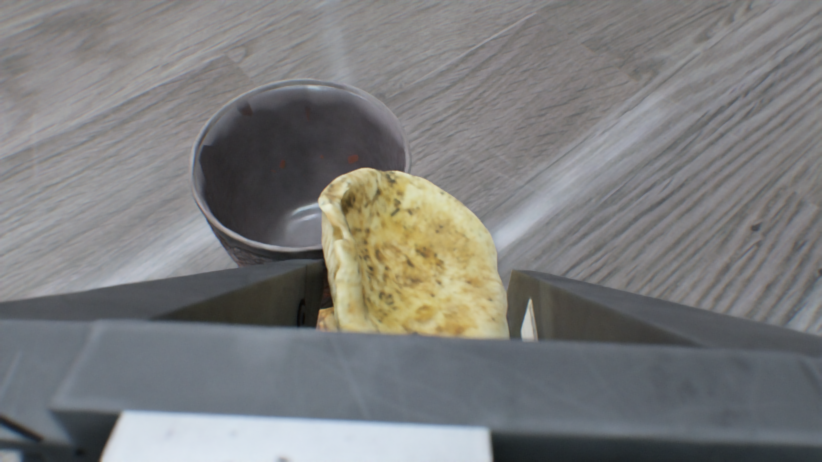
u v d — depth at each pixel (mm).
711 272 253
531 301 116
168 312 51
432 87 307
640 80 318
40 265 240
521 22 341
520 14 345
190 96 295
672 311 71
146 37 318
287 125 221
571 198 272
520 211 266
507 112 300
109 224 252
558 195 272
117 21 324
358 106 211
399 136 199
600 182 278
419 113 297
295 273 108
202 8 333
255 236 231
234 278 85
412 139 287
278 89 208
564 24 341
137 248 246
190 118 287
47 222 251
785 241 264
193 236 251
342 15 336
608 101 308
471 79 312
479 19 340
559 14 346
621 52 330
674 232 264
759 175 285
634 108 306
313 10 337
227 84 301
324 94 212
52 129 279
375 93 303
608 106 306
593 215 267
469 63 319
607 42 334
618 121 300
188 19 328
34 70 300
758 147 295
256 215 233
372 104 206
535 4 350
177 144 278
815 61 334
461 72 315
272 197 239
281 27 328
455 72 315
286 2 340
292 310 107
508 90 309
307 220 245
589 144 291
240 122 207
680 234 264
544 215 266
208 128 195
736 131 301
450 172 277
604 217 267
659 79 319
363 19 335
